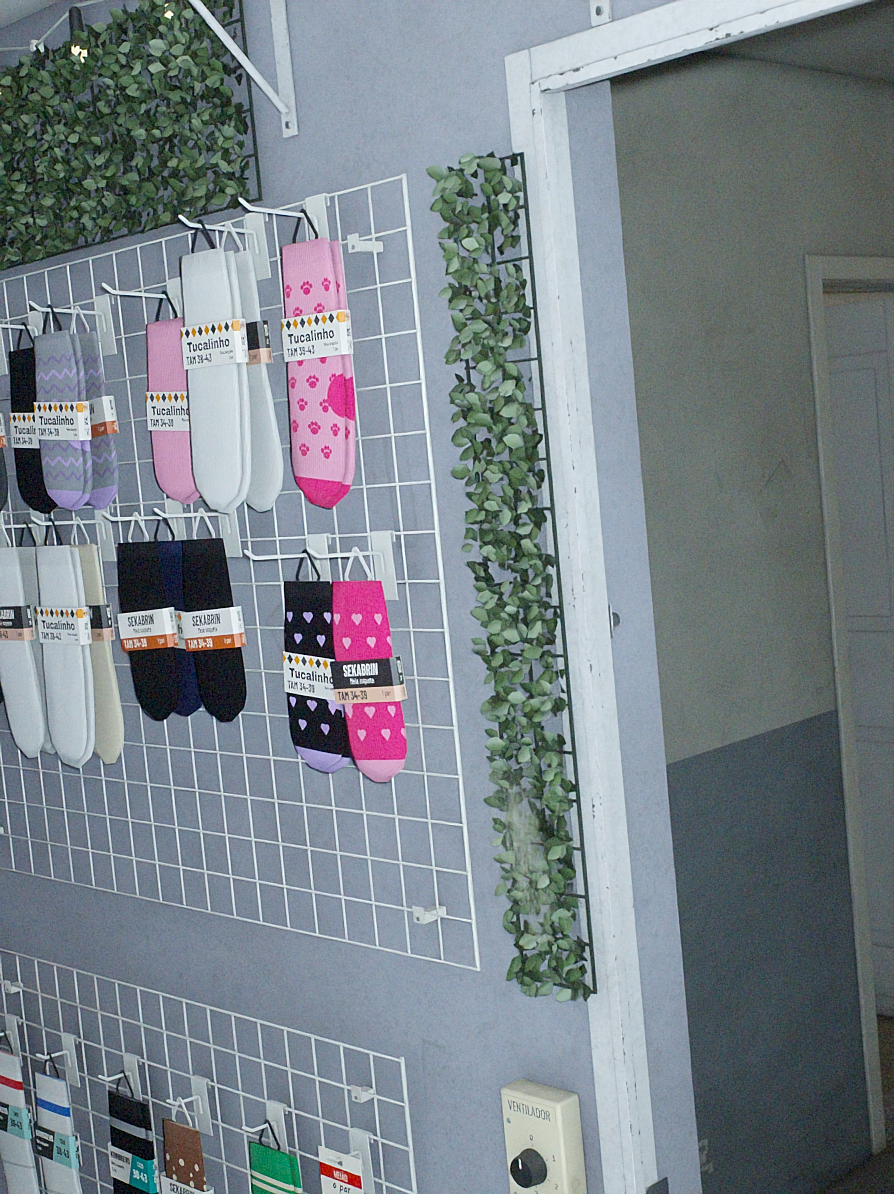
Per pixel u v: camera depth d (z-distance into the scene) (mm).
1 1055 2398
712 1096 3581
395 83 1658
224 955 2051
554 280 1534
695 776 3545
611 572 1656
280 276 1773
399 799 1789
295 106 1763
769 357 3754
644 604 1694
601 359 1647
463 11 1583
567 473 1552
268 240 1823
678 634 3506
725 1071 3615
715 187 3609
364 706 1691
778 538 3776
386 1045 1856
